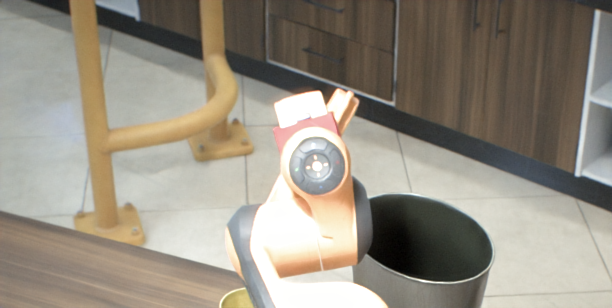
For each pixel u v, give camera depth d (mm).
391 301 1894
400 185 4614
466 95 4595
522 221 4444
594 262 4253
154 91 5173
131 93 5155
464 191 4594
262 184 4592
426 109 4742
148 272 2344
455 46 4513
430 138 4854
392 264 2089
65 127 4912
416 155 4794
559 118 4398
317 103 1627
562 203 4551
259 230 1530
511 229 4400
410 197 2031
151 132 4105
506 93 4482
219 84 4380
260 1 4975
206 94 4671
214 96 4300
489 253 1929
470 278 1846
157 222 4371
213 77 4459
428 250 2070
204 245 4264
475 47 4463
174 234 4313
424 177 4665
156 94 5151
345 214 1526
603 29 4162
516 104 4480
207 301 2277
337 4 4745
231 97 4313
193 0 5199
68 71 5316
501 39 4378
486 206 4516
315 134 1502
